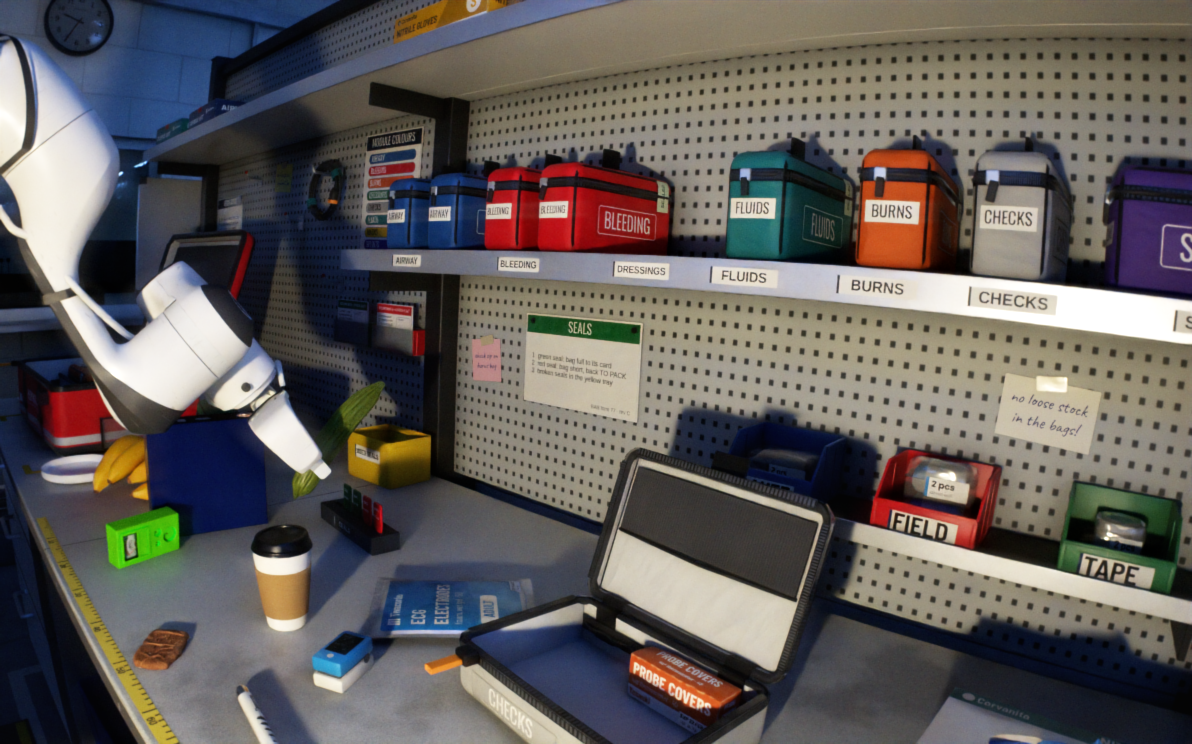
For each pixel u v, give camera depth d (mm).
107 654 597
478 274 924
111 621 660
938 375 770
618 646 677
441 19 957
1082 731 454
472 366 1289
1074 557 583
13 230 526
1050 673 746
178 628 673
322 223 1608
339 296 1576
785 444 892
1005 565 619
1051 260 533
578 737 493
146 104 2632
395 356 1446
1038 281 521
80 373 1434
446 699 616
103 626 647
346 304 1486
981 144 708
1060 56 635
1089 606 667
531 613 674
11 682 1701
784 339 894
